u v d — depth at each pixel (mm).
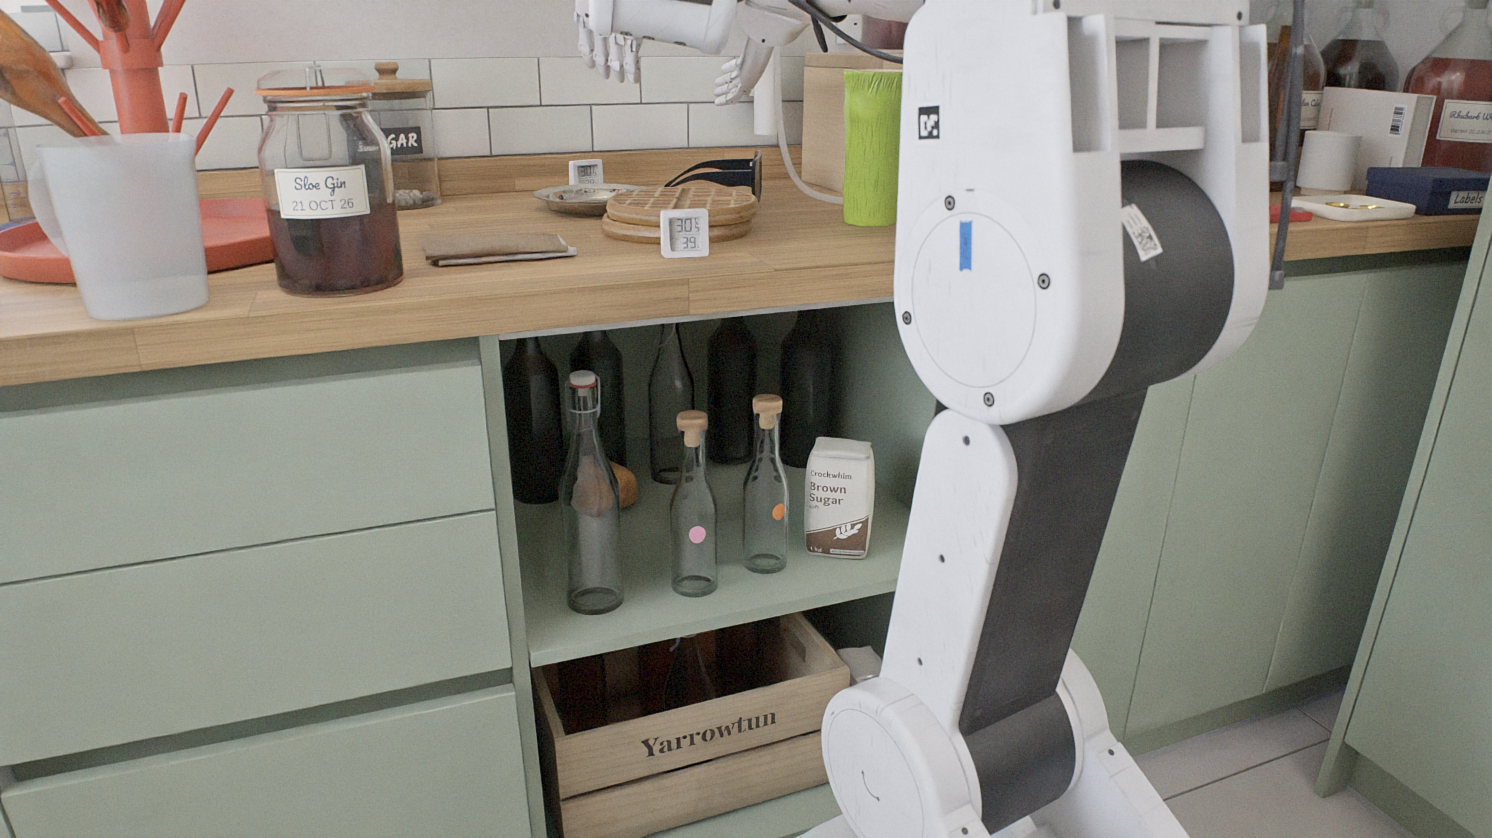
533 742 1094
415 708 1009
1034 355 547
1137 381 601
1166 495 1306
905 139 605
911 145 601
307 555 899
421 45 1316
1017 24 511
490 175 1391
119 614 853
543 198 1209
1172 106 605
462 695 1031
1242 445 1329
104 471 807
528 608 1116
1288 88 593
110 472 809
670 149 1496
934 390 628
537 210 1260
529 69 1372
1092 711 801
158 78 965
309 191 793
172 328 770
